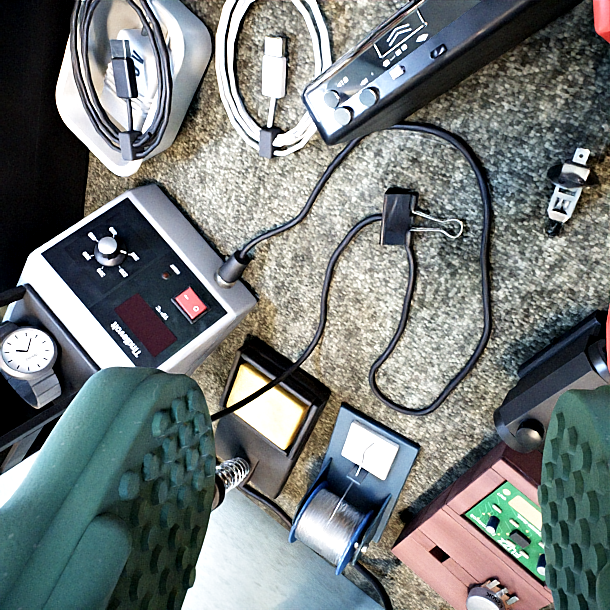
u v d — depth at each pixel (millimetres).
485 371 360
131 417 59
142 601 59
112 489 53
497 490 353
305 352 421
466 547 381
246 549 514
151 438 61
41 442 426
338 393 434
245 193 405
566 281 312
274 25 343
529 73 282
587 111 276
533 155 296
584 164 272
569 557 59
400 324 375
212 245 442
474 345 357
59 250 396
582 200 292
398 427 416
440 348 371
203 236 443
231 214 419
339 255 379
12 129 400
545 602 365
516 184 306
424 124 316
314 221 383
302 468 490
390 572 484
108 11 366
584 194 291
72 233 400
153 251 408
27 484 53
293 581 505
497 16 206
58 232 494
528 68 281
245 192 404
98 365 401
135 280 401
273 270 419
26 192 441
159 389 63
